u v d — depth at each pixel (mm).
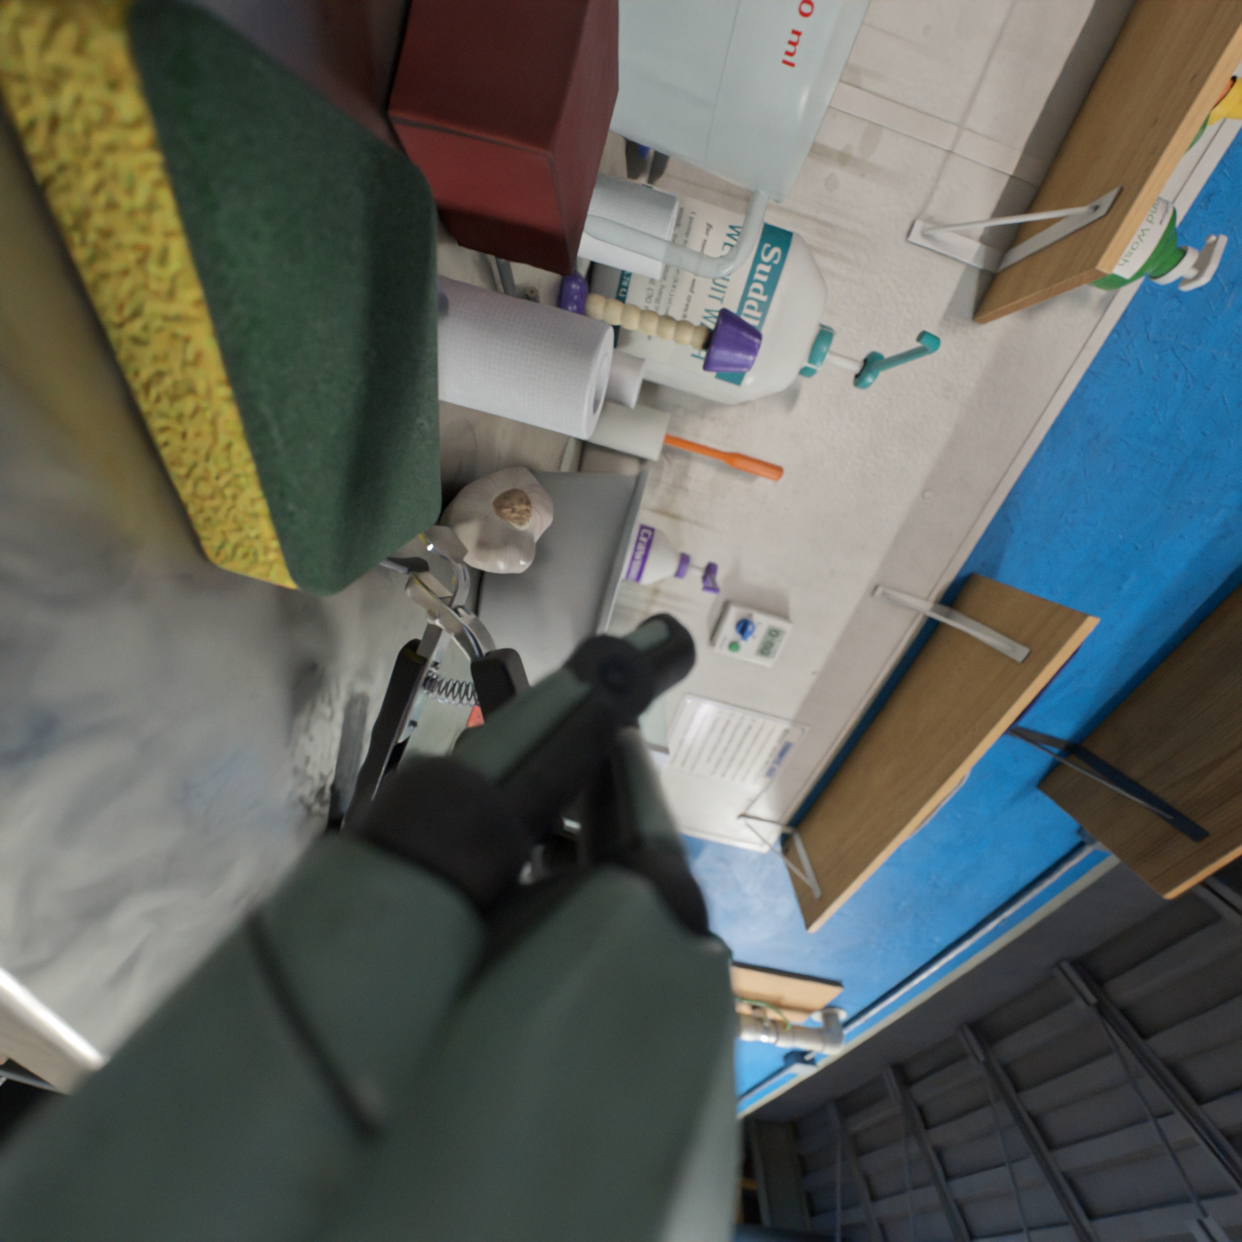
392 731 165
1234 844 531
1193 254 366
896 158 421
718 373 376
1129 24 351
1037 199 417
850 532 613
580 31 96
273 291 60
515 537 209
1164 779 621
